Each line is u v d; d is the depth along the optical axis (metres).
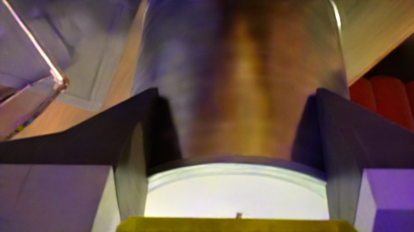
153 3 0.212
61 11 0.227
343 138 0.120
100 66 0.250
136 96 0.154
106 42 0.239
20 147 0.115
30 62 0.252
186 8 0.187
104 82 0.259
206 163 0.138
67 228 0.090
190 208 0.175
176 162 0.142
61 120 0.286
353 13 0.221
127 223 0.076
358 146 0.113
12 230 0.090
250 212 0.175
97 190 0.098
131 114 0.137
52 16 0.229
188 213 0.178
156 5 0.206
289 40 0.172
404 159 0.107
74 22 0.231
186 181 0.163
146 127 0.143
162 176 0.145
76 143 0.117
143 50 0.196
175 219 0.074
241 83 0.156
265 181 0.160
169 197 0.171
